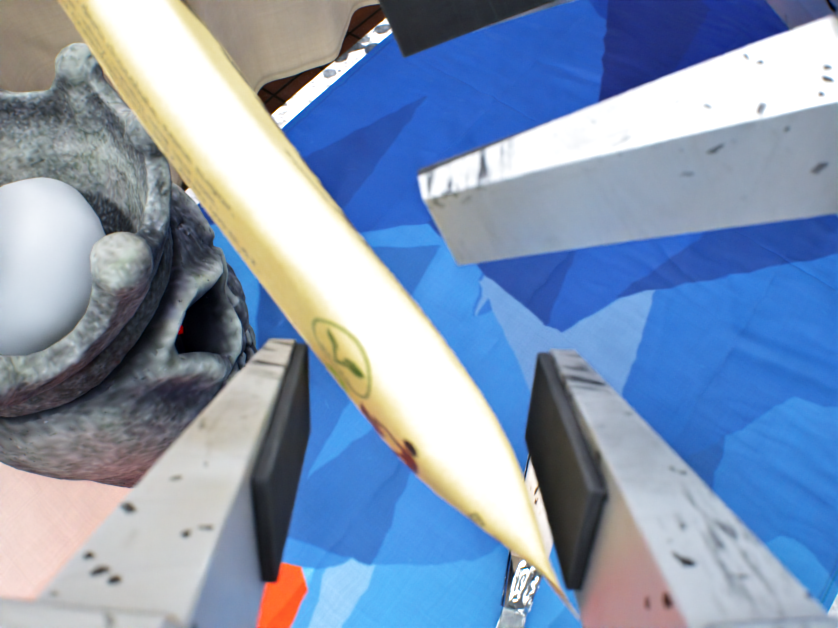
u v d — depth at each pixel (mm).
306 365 95
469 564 374
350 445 408
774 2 113
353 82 548
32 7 328
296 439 87
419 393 81
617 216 85
